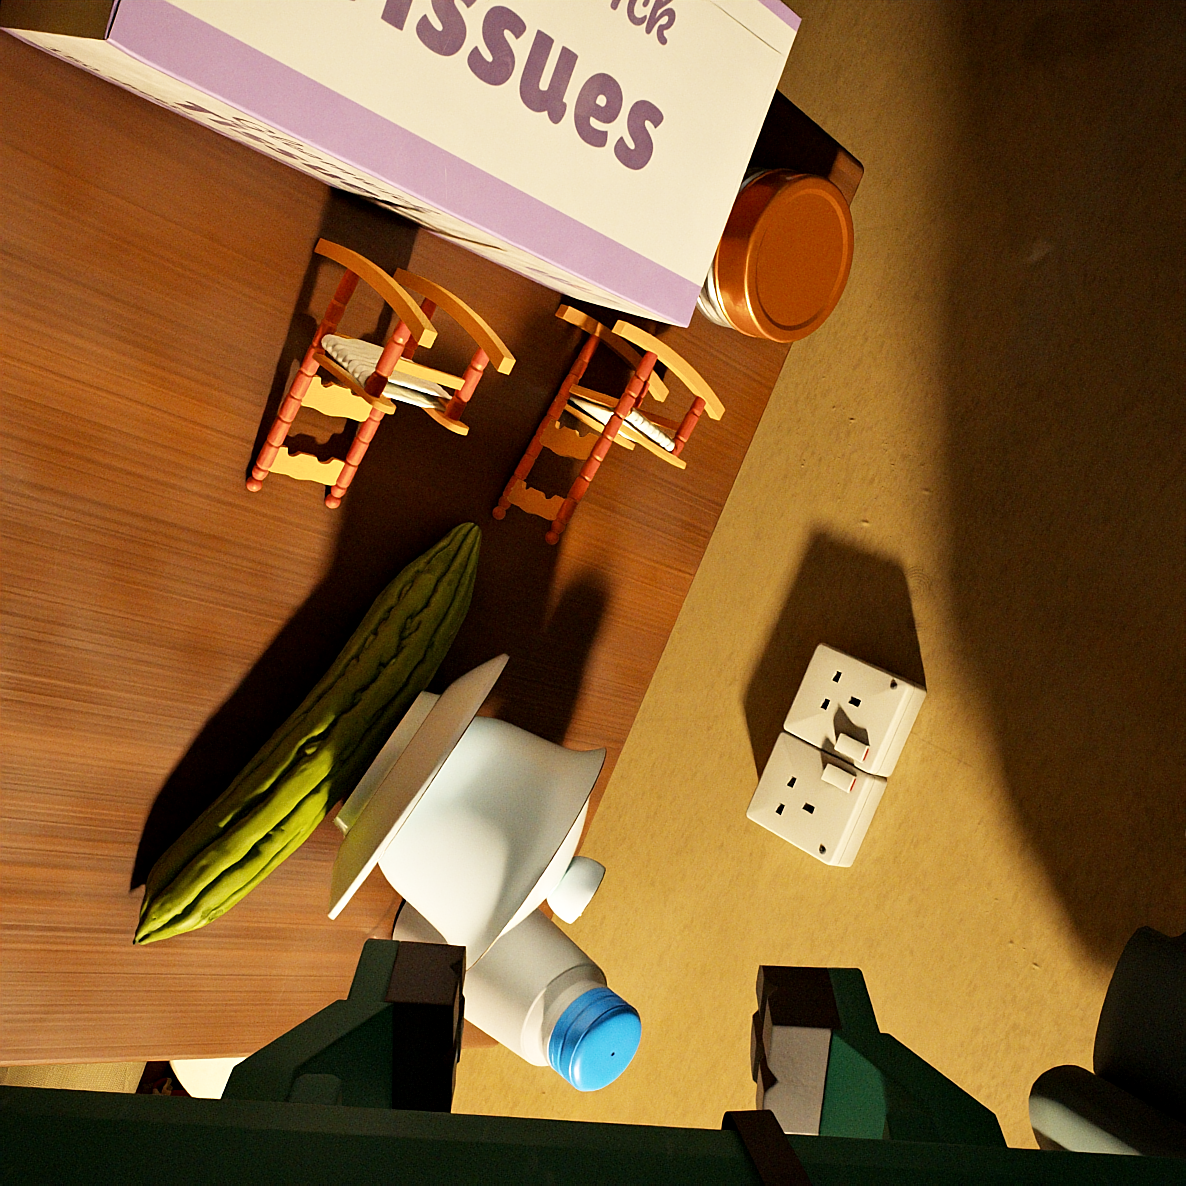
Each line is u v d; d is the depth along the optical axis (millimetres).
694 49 458
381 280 442
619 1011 547
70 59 387
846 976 198
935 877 989
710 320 609
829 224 589
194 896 489
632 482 611
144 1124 149
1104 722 934
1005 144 1079
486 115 413
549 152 432
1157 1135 657
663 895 1139
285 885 554
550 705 623
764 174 576
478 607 574
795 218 574
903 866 1006
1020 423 1020
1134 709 923
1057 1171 150
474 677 505
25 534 436
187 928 493
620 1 432
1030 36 1085
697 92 465
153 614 475
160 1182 141
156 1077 1460
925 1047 967
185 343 450
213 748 510
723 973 1086
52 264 414
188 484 468
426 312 480
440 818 489
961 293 1076
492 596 578
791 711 1061
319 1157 146
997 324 1050
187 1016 543
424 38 391
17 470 427
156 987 528
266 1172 143
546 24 416
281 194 455
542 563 591
